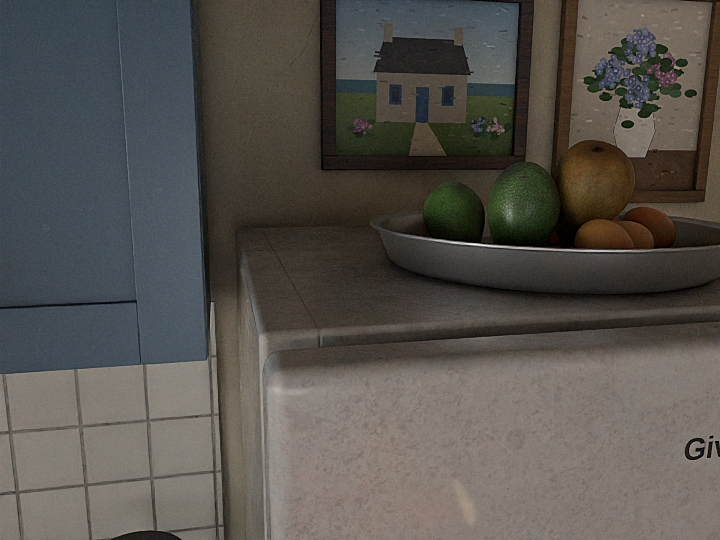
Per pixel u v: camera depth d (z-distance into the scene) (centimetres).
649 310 44.2
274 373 33.1
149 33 60.6
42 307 63.3
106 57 60.9
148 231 64.1
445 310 43.7
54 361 64.5
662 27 104.2
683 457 38.9
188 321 66.7
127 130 61.8
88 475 97.2
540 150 104.4
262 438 39.7
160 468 99.5
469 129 100.2
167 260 65.0
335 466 33.8
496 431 35.6
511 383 35.2
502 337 38.7
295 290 50.1
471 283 51.4
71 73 60.5
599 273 47.1
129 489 99.1
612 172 52.7
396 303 45.7
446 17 96.0
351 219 99.5
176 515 101.6
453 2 95.8
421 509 35.5
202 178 73.9
